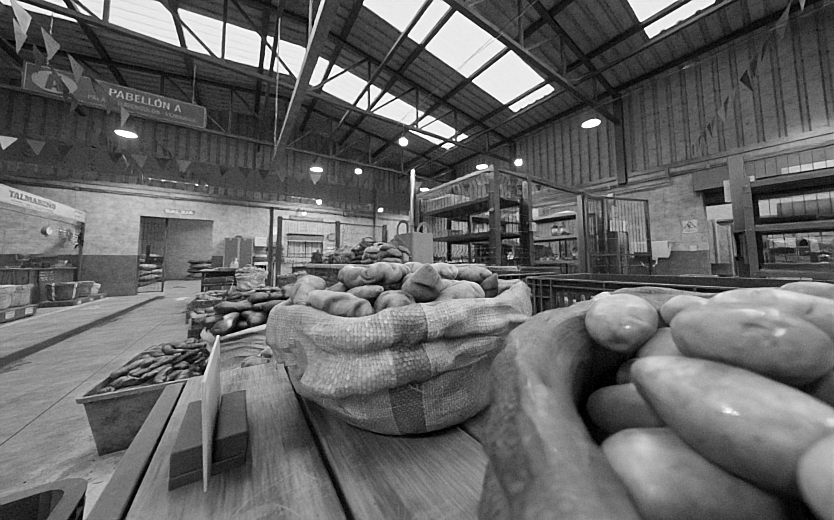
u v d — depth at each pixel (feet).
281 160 25.758
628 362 0.540
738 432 0.231
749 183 5.597
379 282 1.035
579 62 15.810
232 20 14.732
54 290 14.562
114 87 10.399
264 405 1.024
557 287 2.036
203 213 21.875
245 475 0.688
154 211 20.220
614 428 0.389
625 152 17.687
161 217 20.655
